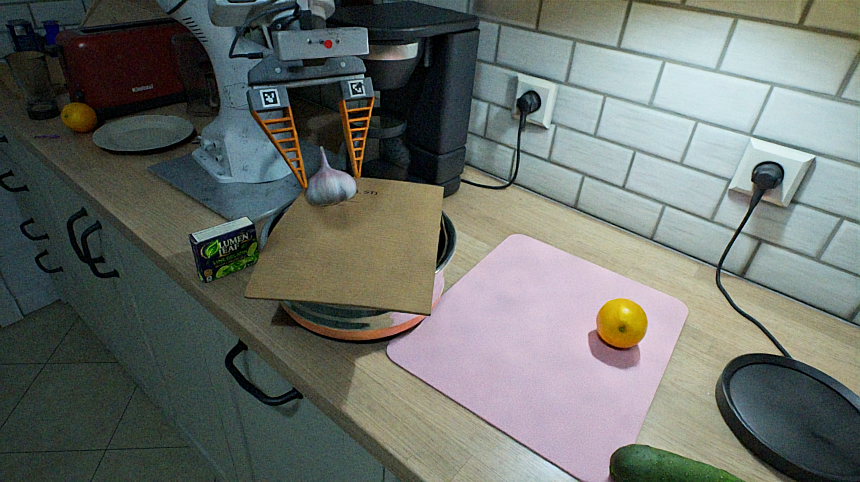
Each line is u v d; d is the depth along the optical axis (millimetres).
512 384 596
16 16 1482
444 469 502
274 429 825
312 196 556
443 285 682
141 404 1558
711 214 806
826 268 730
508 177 1040
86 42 1080
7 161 1438
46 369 1641
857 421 567
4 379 1596
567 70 868
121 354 1501
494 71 960
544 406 572
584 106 872
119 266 1046
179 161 1000
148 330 1142
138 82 1184
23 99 1241
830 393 600
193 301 808
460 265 791
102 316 1468
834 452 531
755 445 536
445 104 842
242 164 930
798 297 770
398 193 741
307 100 1380
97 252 1130
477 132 1045
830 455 527
